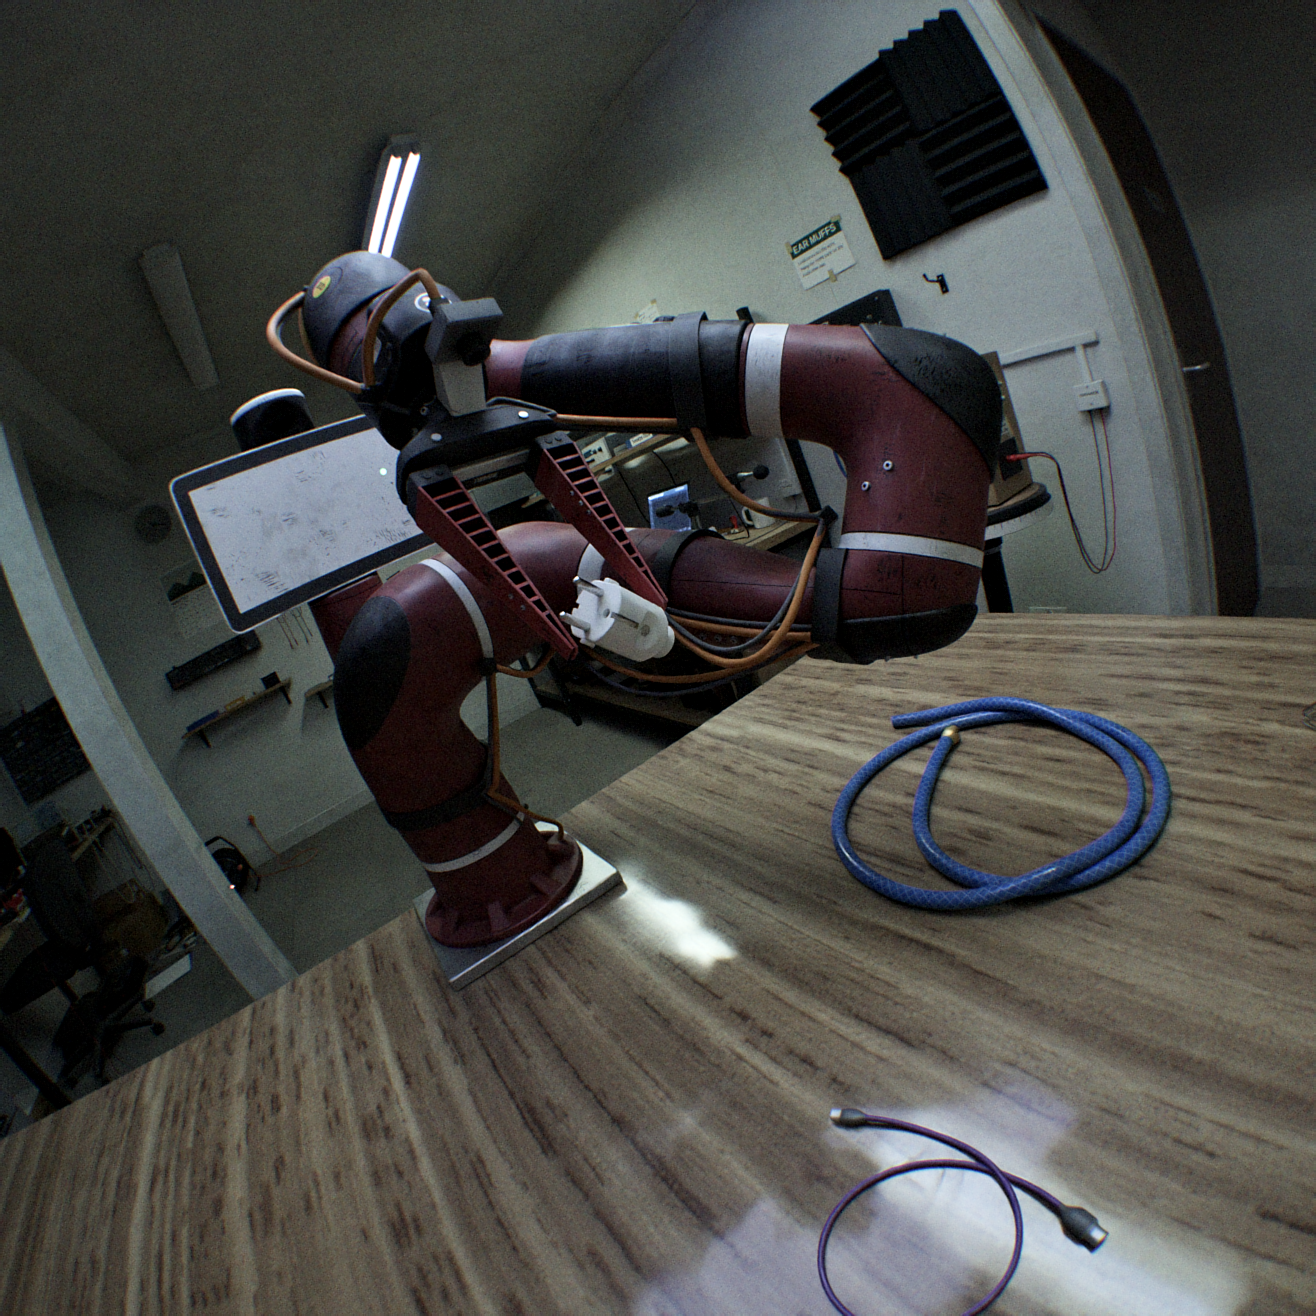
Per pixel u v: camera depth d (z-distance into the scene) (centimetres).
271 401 51.4
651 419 43.9
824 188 142.2
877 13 97.8
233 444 314.4
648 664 352.5
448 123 151.0
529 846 67.4
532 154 190.3
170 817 151.4
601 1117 38.9
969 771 61.2
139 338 175.6
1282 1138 16.9
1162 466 110.7
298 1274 28.3
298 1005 62.9
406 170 159.9
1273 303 140.4
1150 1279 15.0
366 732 53.9
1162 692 57.3
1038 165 96.9
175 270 143.5
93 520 274.3
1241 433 167.1
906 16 93.7
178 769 310.8
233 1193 36.3
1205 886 34.7
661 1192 31.7
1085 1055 29.0
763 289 179.0
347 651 51.5
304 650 347.8
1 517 118.2
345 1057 52.2
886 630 40.0
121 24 51.6
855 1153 30.1
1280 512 175.1
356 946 72.2
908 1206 25.5
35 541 125.2
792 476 212.4
